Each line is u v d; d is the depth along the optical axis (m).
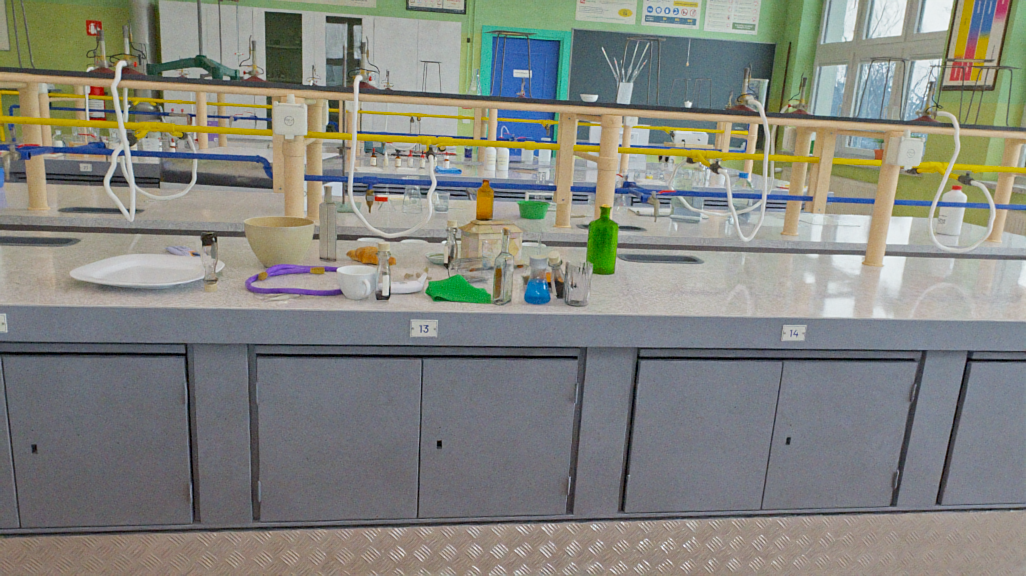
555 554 1.945
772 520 2.013
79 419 1.686
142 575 1.799
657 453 1.914
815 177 2.783
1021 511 2.124
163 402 1.703
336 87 2.174
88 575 1.780
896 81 6.944
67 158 4.303
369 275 1.745
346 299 1.765
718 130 5.712
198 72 7.501
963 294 2.197
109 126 2.380
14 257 1.974
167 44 7.400
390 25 7.645
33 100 2.582
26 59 7.582
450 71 7.837
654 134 8.650
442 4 7.999
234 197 3.220
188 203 2.994
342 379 1.749
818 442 1.973
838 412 1.959
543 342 1.770
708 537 1.998
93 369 1.663
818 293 2.103
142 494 1.750
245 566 1.831
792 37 8.403
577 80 8.378
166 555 1.795
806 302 1.993
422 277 1.855
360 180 2.529
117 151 2.143
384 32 7.653
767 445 1.953
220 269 1.870
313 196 2.782
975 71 5.725
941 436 2.023
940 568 2.133
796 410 1.940
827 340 1.874
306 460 1.786
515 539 1.917
